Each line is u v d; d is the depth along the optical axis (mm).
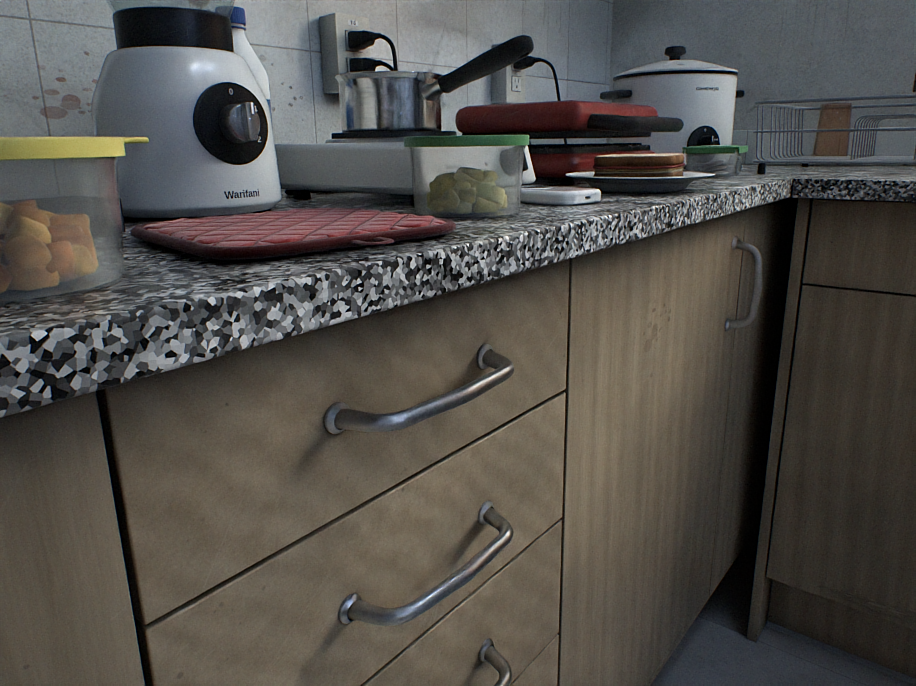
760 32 1581
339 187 773
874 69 1461
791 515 1250
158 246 465
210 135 596
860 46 1467
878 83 1462
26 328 259
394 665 529
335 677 478
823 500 1209
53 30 784
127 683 352
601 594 838
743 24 1599
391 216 520
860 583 1201
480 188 608
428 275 427
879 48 1447
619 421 799
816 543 1233
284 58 1030
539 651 727
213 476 373
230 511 386
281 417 404
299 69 1054
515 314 587
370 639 501
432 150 718
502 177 813
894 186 1008
